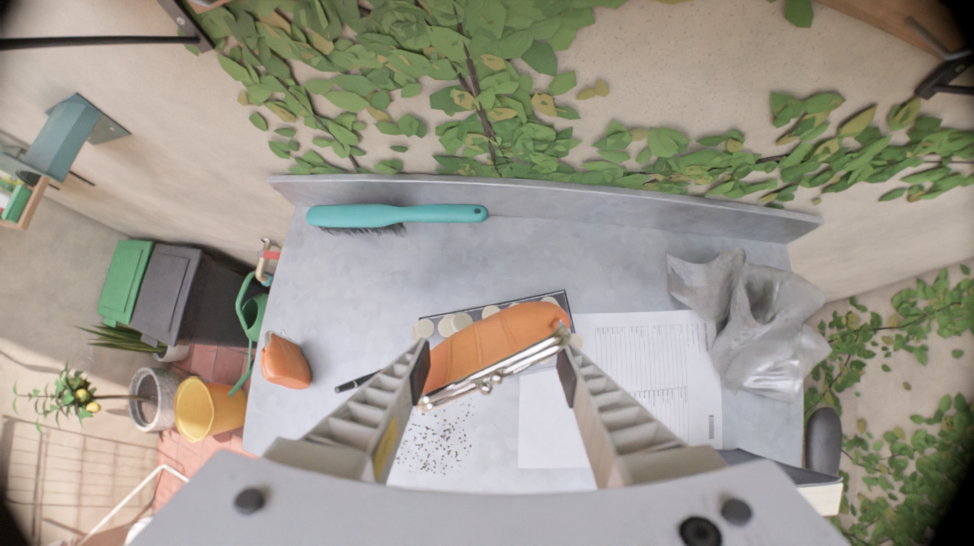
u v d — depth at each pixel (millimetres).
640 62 221
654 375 390
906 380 444
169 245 929
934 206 241
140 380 1032
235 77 258
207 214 681
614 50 216
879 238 360
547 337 130
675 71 220
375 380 111
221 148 396
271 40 221
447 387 129
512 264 464
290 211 610
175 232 896
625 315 423
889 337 518
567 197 413
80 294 842
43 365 661
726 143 281
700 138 285
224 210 642
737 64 194
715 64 201
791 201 342
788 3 131
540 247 469
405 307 458
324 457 67
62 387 628
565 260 458
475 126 326
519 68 251
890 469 418
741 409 355
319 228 500
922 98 132
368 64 252
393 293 467
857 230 359
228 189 532
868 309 605
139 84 256
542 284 450
